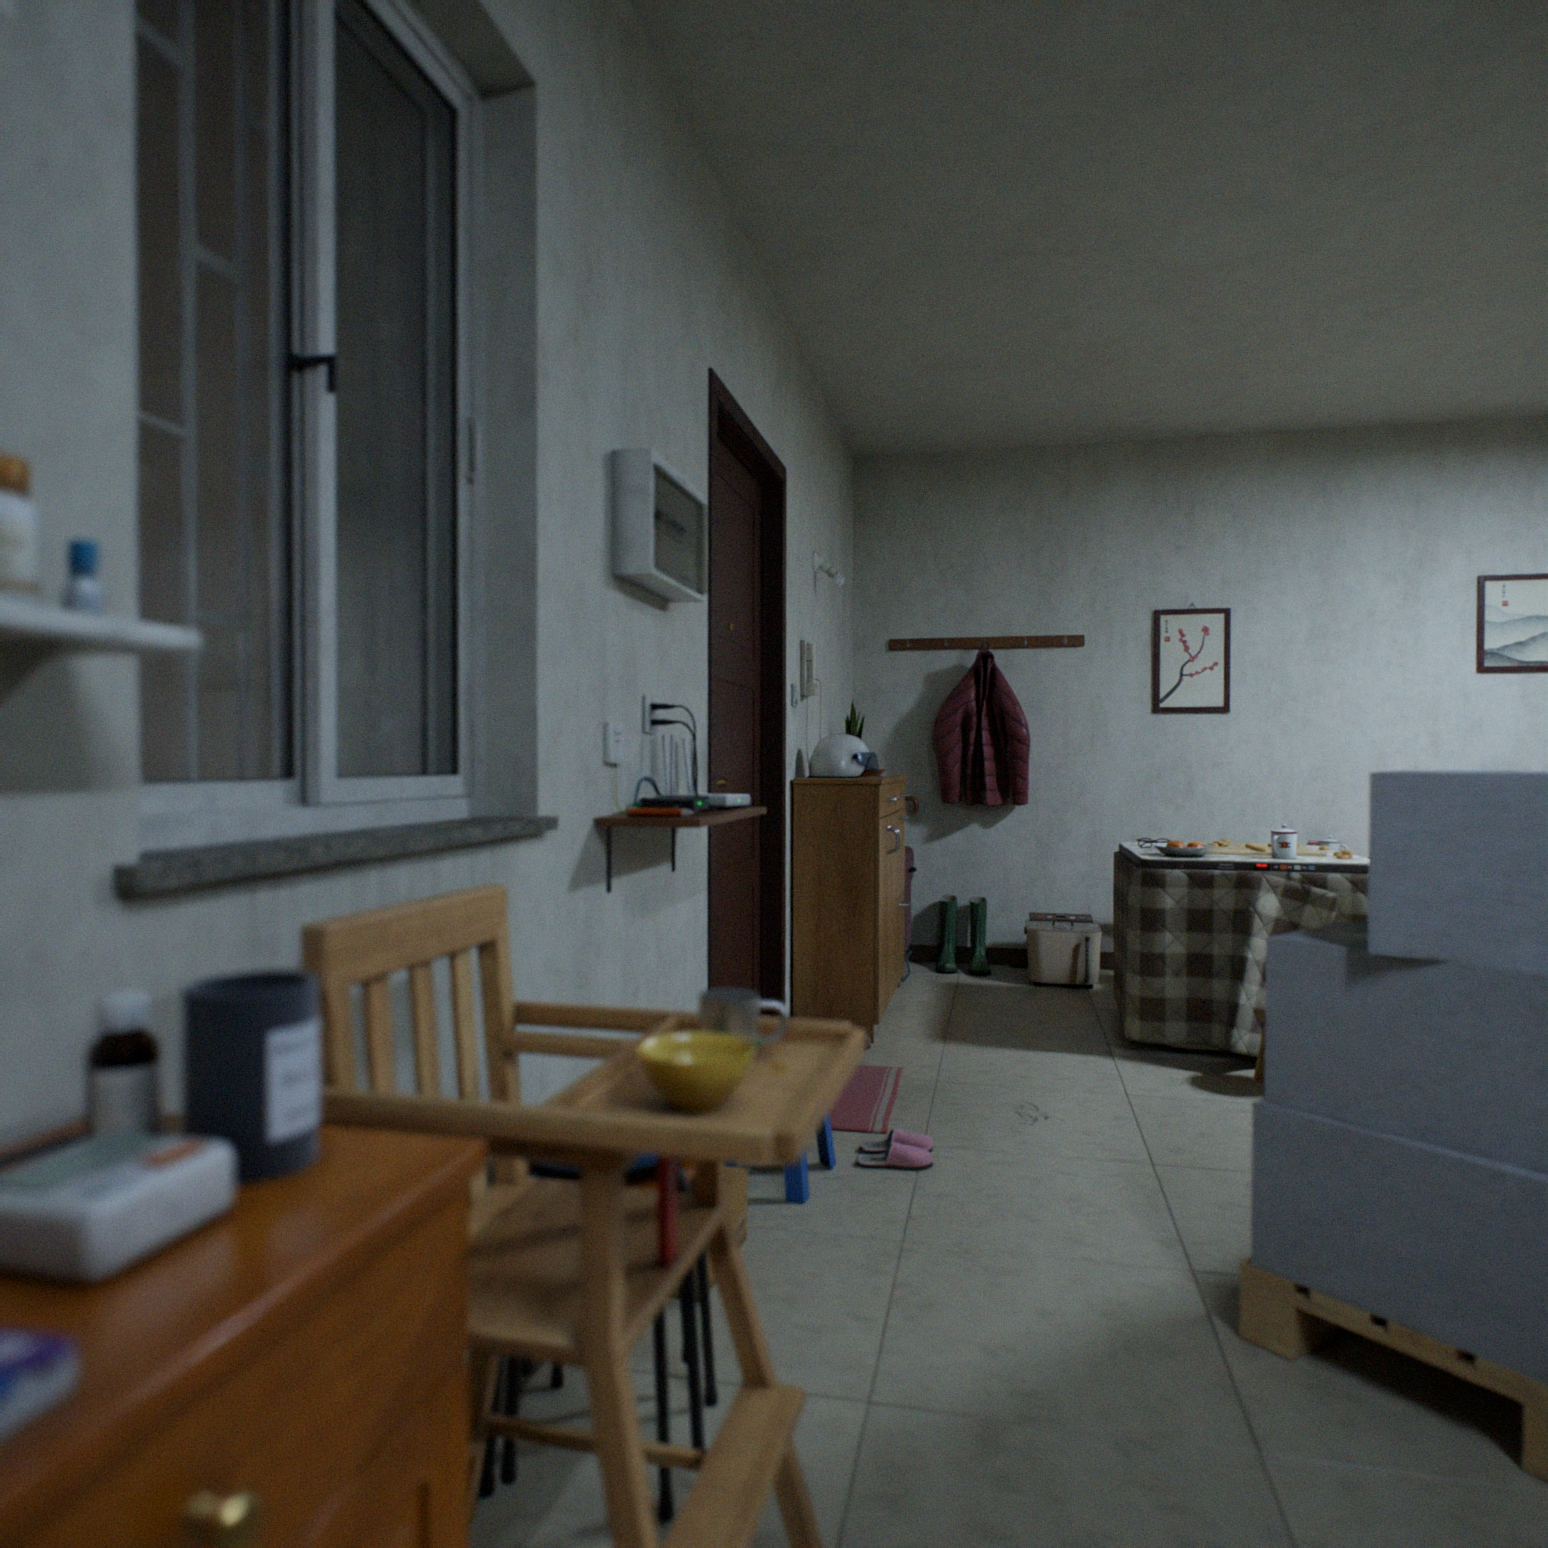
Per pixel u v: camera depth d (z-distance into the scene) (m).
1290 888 3.663
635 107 2.335
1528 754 5.026
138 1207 0.650
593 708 2.114
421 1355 0.797
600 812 2.154
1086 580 5.452
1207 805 5.339
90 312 0.948
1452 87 2.572
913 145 2.818
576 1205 1.293
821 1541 1.445
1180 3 2.289
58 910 0.919
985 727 5.403
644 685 2.413
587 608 2.081
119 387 0.980
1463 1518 1.491
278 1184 0.778
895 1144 2.788
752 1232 2.393
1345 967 1.819
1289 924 3.668
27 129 0.886
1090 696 5.455
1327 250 3.390
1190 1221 2.455
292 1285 0.634
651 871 2.468
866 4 2.294
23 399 0.884
